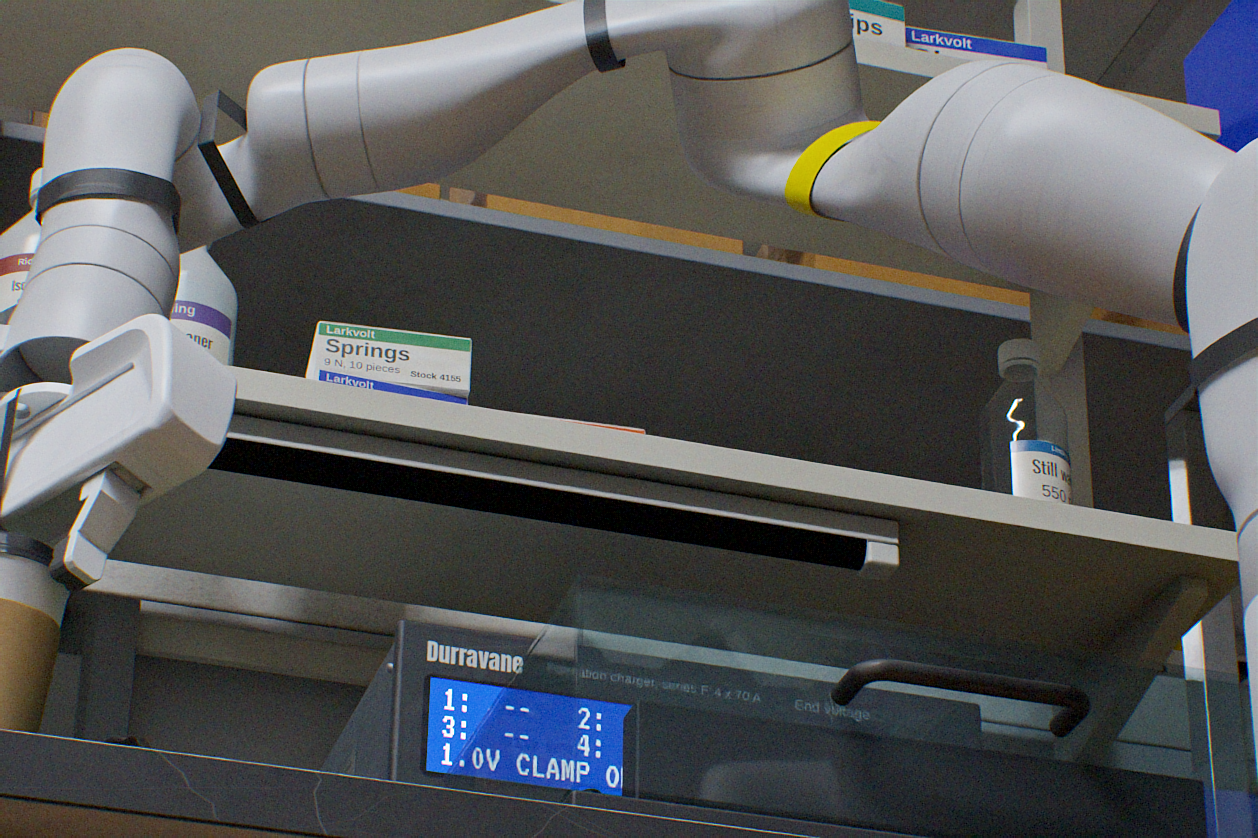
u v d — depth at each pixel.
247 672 2.181
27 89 2.248
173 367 1.383
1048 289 1.364
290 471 1.951
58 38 2.195
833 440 2.845
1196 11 4.516
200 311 2.079
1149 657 2.171
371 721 1.850
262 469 1.947
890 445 2.852
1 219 2.546
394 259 2.591
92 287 1.478
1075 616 2.186
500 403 2.794
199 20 2.176
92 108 1.553
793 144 1.539
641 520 2.008
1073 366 2.452
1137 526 2.100
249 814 1.295
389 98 1.553
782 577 2.139
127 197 1.524
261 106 1.562
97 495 1.374
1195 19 4.532
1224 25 2.566
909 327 2.675
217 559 2.125
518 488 1.988
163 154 1.542
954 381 2.752
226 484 2.033
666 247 2.587
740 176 1.543
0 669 1.339
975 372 2.739
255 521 2.077
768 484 2.027
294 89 1.562
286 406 1.946
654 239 2.587
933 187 1.384
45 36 2.194
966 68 1.404
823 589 2.154
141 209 1.524
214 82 2.239
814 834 1.389
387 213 2.532
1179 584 2.129
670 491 2.021
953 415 2.804
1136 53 4.600
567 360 2.728
